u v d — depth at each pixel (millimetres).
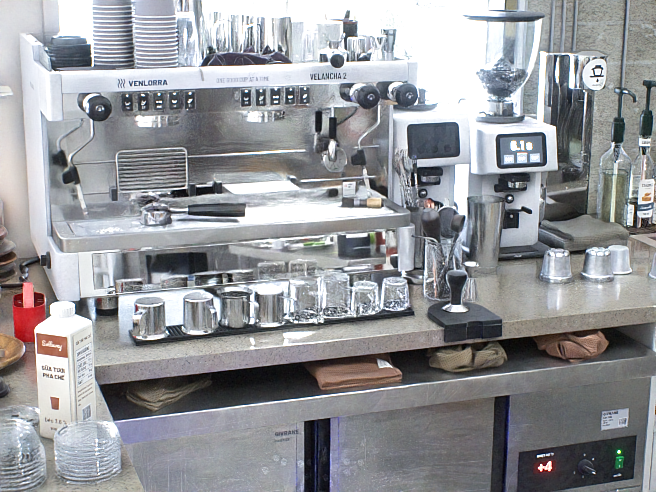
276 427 2494
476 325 2600
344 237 2737
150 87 2514
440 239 2756
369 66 2658
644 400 2779
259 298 2548
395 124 2928
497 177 3112
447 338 2577
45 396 1999
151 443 2414
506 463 2702
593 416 2744
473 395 2592
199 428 2406
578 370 2664
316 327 2582
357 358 2590
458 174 3176
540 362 2672
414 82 2700
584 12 3434
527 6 3364
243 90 2576
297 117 2791
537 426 2701
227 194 2782
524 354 2721
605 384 2733
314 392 2495
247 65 2592
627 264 2990
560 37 3428
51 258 2619
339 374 2540
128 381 2444
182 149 2722
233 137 2753
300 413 2470
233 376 2580
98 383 2363
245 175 2785
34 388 2238
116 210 2708
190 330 2509
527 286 2881
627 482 2821
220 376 2579
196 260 2635
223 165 2762
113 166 2682
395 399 2533
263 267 2686
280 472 2523
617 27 3479
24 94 2921
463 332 2586
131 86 2501
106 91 2487
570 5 3414
